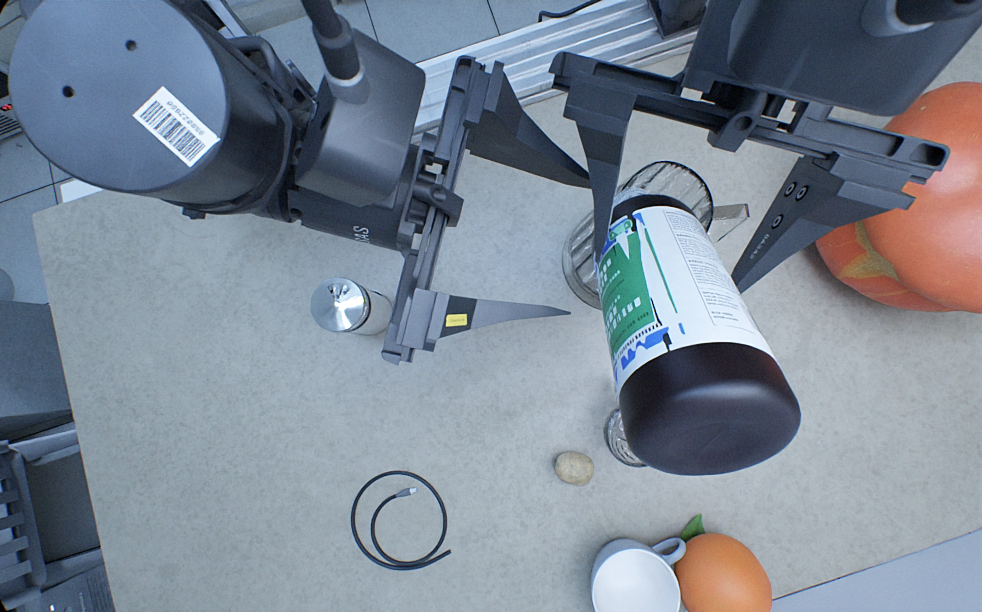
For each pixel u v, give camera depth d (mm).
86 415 588
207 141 133
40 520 1459
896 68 97
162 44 127
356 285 484
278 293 596
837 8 93
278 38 1620
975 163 380
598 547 546
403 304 226
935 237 405
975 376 551
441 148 231
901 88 100
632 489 552
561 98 612
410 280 227
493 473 560
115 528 570
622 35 575
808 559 535
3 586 1011
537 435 563
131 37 126
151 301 602
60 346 600
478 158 606
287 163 186
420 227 220
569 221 592
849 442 548
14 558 1016
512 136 225
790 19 97
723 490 547
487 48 580
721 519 544
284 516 564
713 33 168
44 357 1348
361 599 549
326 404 577
